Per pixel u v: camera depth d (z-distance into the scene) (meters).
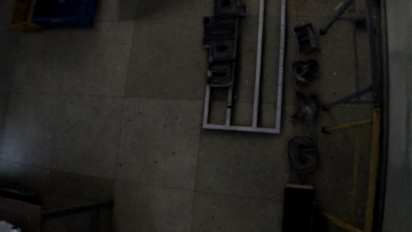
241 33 2.182
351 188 1.856
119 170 2.279
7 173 2.565
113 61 2.421
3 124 2.652
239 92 2.128
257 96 2.067
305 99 1.995
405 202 1.363
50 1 2.704
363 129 1.689
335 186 1.884
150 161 2.225
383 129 1.826
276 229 1.940
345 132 1.913
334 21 1.836
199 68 2.226
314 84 2.005
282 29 2.085
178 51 2.287
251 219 1.990
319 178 1.917
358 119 1.902
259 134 2.055
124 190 2.247
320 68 2.008
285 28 2.105
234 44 2.123
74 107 2.459
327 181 1.901
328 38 2.020
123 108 2.339
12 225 1.508
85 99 2.441
